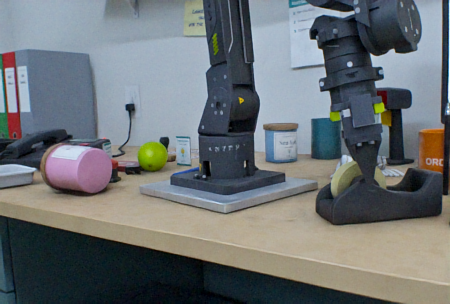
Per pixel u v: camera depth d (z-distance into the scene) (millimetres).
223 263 489
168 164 1091
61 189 800
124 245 1100
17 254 863
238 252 476
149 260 1177
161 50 1463
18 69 1460
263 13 1238
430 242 462
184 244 518
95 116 1687
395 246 455
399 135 980
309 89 1189
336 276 415
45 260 917
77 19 1675
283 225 541
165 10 1432
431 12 1000
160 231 539
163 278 1227
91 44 1649
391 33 485
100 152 761
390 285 388
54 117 1516
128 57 1551
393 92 920
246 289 1298
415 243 461
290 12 1190
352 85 531
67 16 1706
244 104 693
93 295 1026
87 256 1007
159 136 1517
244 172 759
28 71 1430
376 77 536
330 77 542
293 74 1210
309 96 1192
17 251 863
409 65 1042
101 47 1621
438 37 999
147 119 1538
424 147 693
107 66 1616
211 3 679
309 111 1197
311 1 546
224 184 658
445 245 451
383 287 391
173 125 1475
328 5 540
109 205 676
